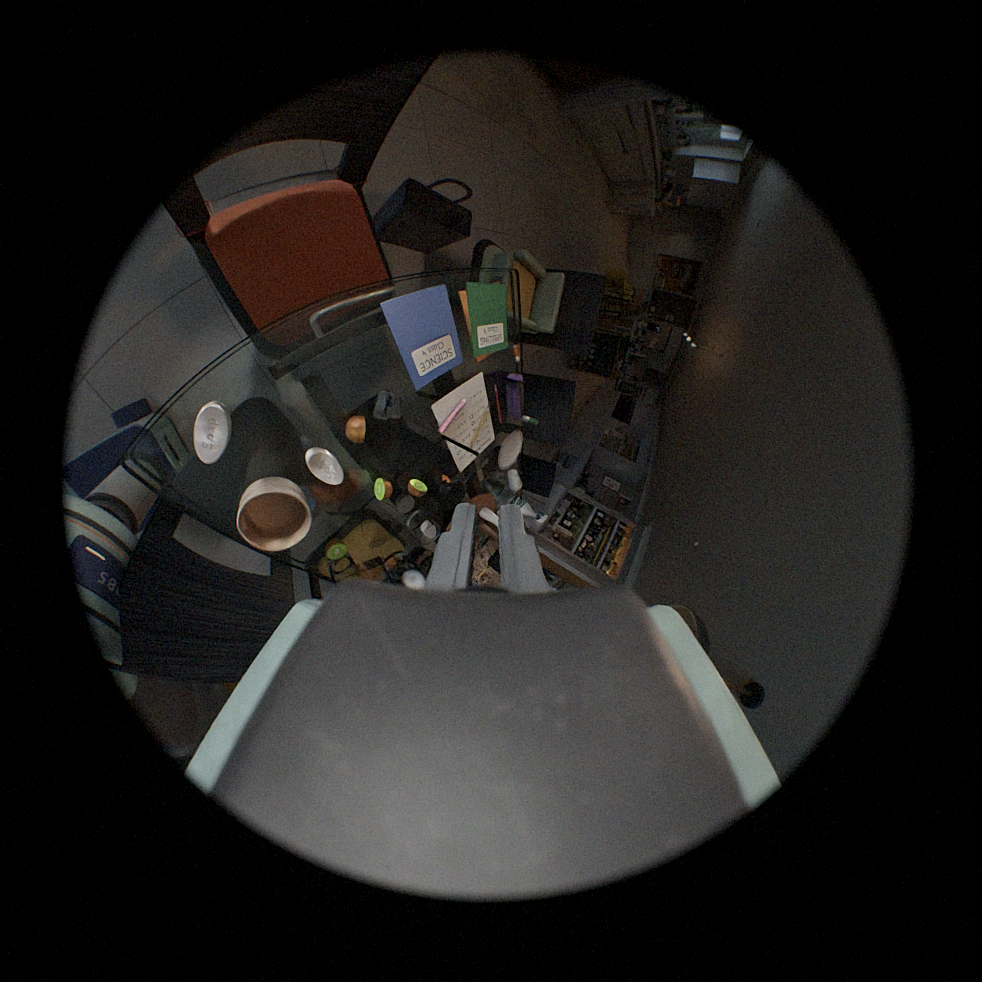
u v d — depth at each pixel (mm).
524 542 71
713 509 1205
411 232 480
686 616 493
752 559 574
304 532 260
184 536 307
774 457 606
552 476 1456
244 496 172
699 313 2796
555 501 2833
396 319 293
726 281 1281
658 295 3558
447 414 533
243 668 141
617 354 2246
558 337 887
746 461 913
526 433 1293
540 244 1158
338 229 208
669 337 3918
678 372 4205
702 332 2523
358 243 264
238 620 205
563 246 1361
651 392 5498
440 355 415
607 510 2611
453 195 518
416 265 706
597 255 1957
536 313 790
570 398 979
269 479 207
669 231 1848
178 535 280
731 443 1189
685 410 2903
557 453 4346
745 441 971
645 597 1625
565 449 4248
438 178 402
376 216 398
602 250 1990
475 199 596
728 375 1408
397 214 350
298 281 228
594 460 4398
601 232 1686
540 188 730
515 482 1050
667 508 2289
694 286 2620
